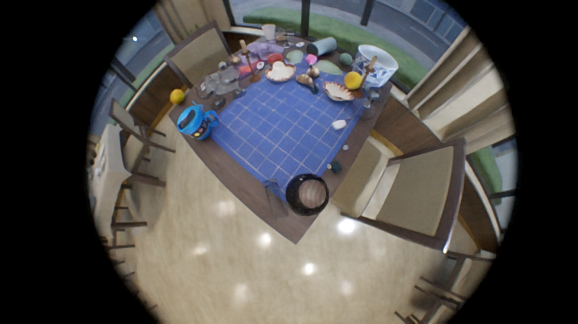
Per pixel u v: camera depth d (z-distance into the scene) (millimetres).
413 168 500
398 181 553
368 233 1037
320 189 184
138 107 864
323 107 468
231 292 833
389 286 869
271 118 450
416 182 438
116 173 433
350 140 440
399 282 873
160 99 1127
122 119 470
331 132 442
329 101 477
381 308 786
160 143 1203
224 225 1019
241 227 1025
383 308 783
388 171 1191
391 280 889
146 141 765
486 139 334
